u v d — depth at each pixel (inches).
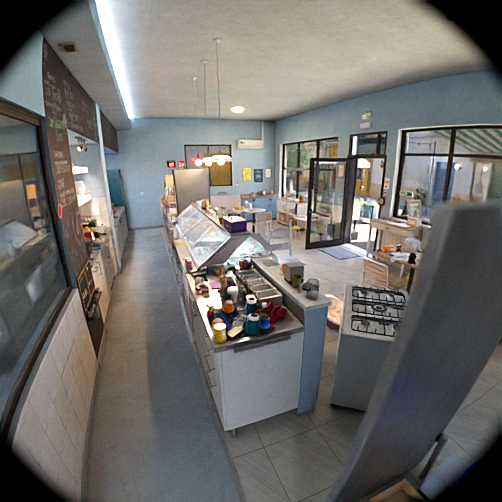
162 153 326.85
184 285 134.41
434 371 20.78
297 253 243.84
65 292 86.51
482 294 18.53
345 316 85.66
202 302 87.82
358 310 89.84
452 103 145.66
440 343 18.90
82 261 106.37
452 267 15.24
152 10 84.44
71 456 58.74
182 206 208.01
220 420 84.26
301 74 165.12
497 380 91.05
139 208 336.82
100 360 109.49
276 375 76.23
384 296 98.74
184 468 68.56
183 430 80.43
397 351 17.82
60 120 91.06
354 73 158.95
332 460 70.09
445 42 99.60
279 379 77.18
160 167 331.00
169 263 223.61
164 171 334.09
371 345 75.79
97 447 72.77
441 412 27.15
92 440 74.87
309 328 75.10
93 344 103.93
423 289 15.46
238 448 74.78
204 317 79.19
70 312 82.51
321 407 88.34
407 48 114.24
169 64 141.85
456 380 24.32
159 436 78.04
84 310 98.81
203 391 96.07
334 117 250.62
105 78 120.64
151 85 179.89
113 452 71.75
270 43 118.70
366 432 21.56
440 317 17.17
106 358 112.15
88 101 145.64
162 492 61.73
